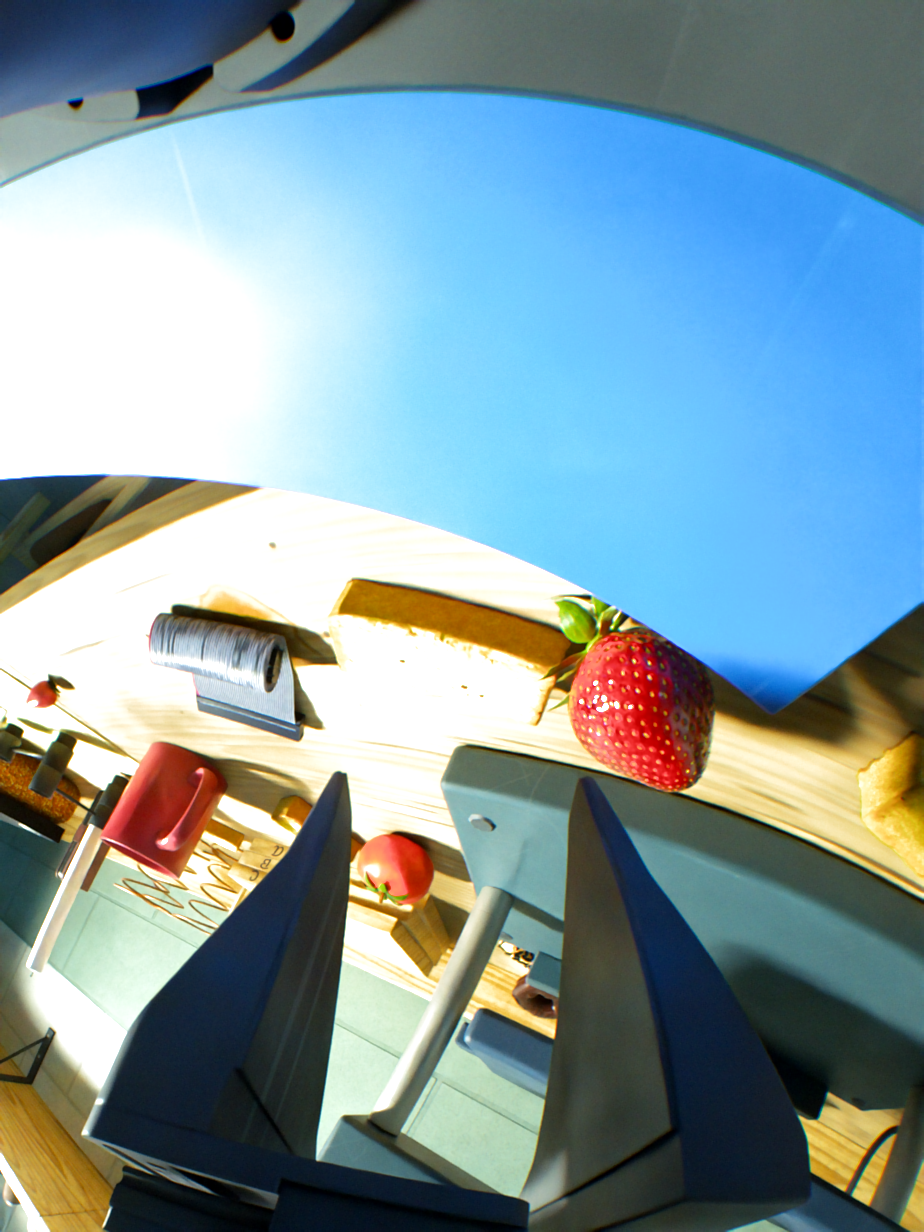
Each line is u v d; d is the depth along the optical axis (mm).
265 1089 74
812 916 93
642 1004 51
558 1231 72
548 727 148
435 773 227
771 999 150
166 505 153
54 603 229
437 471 60
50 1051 1032
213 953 77
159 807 379
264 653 178
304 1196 52
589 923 72
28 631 276
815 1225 77
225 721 294
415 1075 259
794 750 75
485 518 65
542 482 50
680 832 126
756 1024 179
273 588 156
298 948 79
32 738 572
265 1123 80
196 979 75
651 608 59
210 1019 70
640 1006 52
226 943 77
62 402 69
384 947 485
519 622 111
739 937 136
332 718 230
